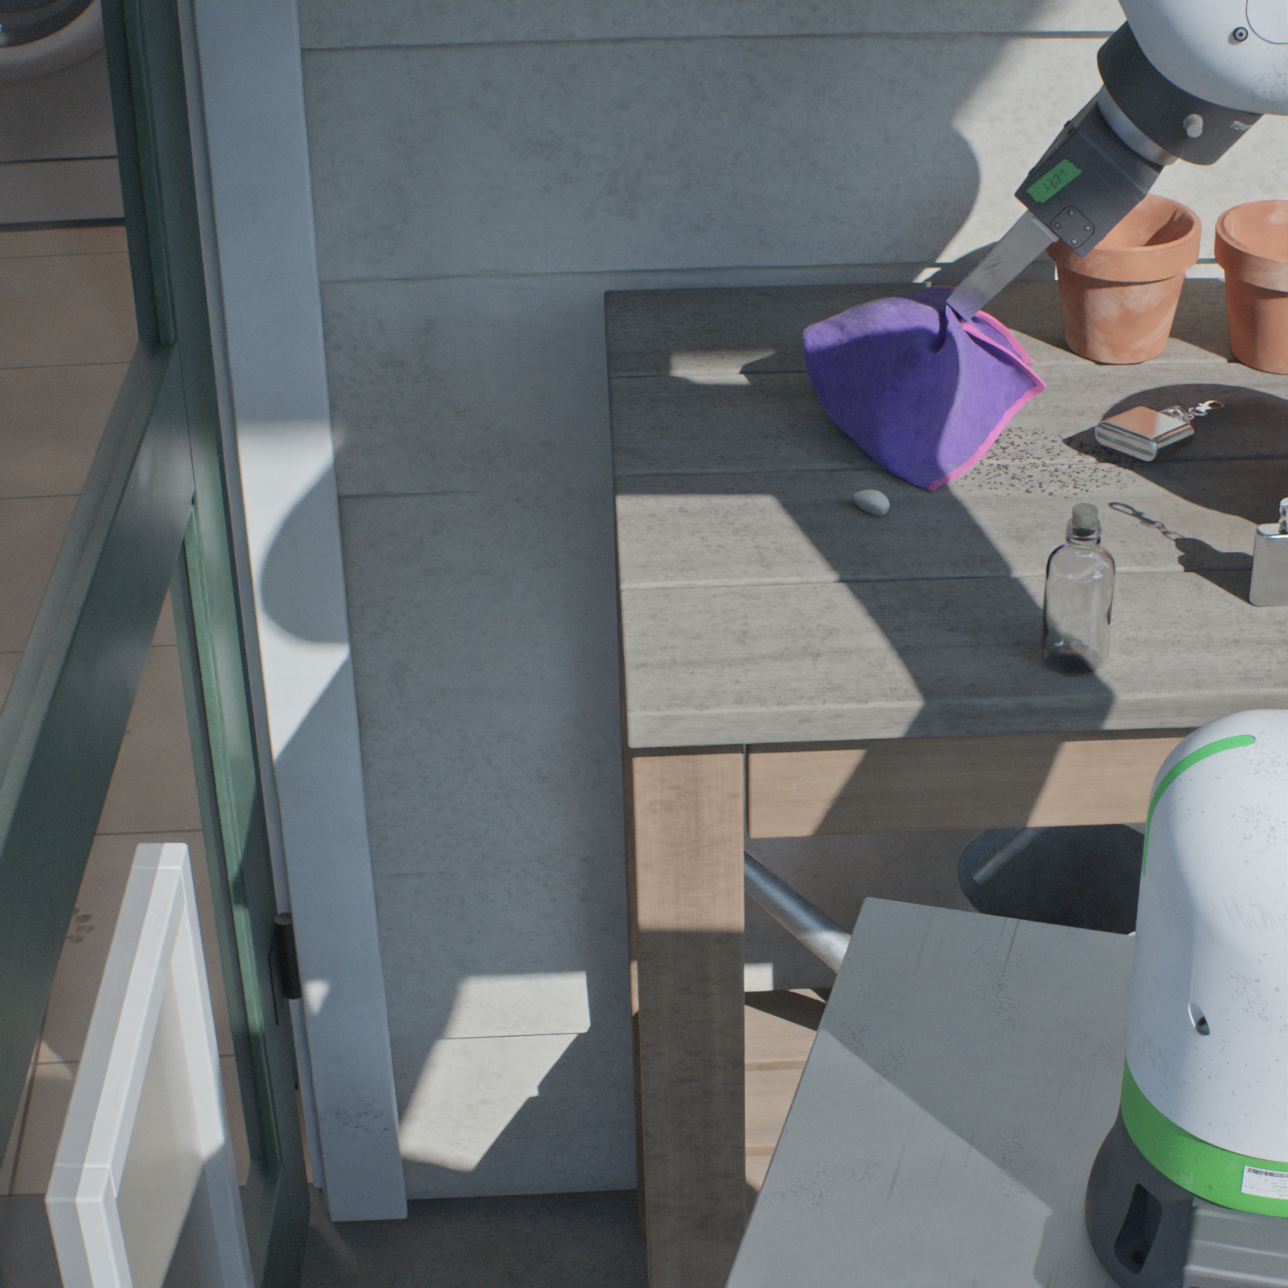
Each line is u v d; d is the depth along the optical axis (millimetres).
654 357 1978
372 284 2065
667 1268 1912
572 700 2295
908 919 1422
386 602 2219
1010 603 1724
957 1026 1357
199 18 1907
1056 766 1702
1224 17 1191
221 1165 2109
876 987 1379
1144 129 1698
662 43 1978
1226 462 1873
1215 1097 1137
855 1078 1325
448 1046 2494
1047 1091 1320
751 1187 2232
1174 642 1693
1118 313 1951
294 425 2100
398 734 2296
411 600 2221
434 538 2194
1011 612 1716
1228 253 1933
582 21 1954
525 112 1996
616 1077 2529
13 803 1506
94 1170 1702
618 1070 2525
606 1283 2519
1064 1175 1275
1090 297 1949
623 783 2274
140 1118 2677
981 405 1874
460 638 2243
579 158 2019
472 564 2209
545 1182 2586
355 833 2322
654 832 1700
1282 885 1078
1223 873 1085
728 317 2031
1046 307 2054
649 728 1628
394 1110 2500
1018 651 1681
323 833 2319
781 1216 1251
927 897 2444
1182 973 1120
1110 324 1958
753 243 2067
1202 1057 1131
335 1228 2566
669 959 1757
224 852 2198
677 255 2067
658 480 1838
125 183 1882
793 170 2040
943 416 1844
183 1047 2041
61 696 1608
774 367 1969
